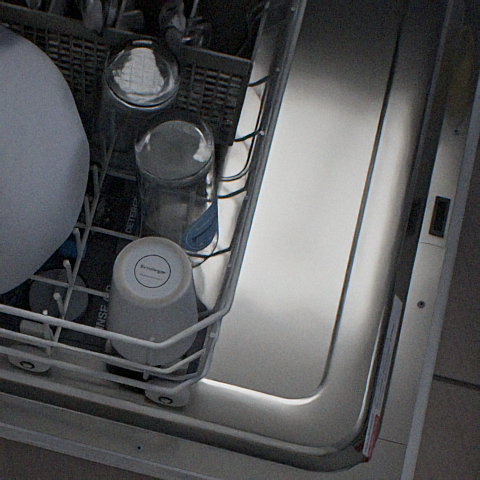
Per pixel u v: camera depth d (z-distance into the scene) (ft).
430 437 4.032
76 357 3.254
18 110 2.590
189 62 2.920
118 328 2.946
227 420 3.208
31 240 2.728
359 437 3.228
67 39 2.969
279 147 3.443
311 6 3.574
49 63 2.750
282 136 3.453
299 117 3.470
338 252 3.353
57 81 2.734
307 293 3.318
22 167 2.607
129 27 3.132
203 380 3.241
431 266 3.442
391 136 3.447
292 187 3.408
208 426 3.209
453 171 3.527
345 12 3.569
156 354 2.992
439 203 3.492
